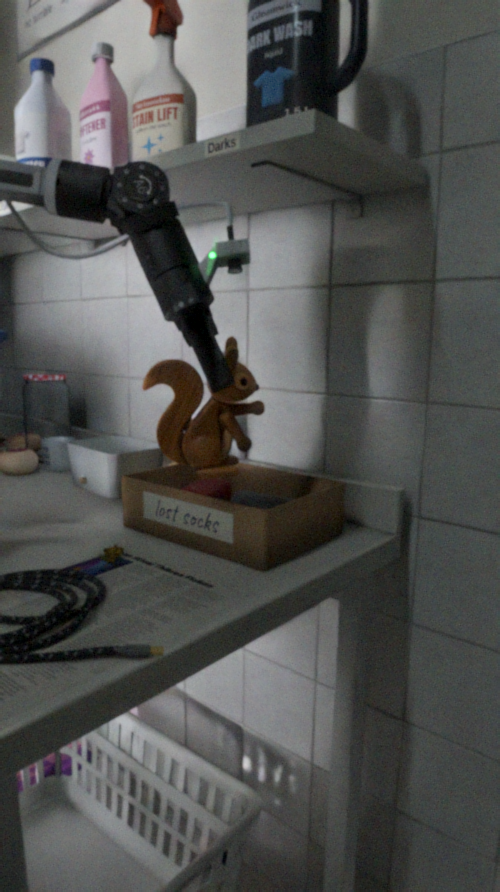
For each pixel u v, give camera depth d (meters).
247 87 0.676
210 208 0.865
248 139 0.585
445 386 0.739
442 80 0.690
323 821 0.967
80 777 1.243
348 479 0.817
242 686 1.053
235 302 0.947
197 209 0.873
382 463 0.812
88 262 1.189
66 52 1.165
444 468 0.753
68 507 0.875
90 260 1.184
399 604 0.822
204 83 0.939
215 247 0.602
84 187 0.590
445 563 0.769
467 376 0.719
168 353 1.067
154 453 0.944
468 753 0.780
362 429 0.825
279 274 0.884
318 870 0.989
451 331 0.724
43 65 0.948
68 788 1.177
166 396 1.085
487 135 0.665
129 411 1.165
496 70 0.648
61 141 0.962
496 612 0.732
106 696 0.434
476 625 0.751
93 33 1.103
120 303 1.138
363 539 0.753
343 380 0.835
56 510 0.859
